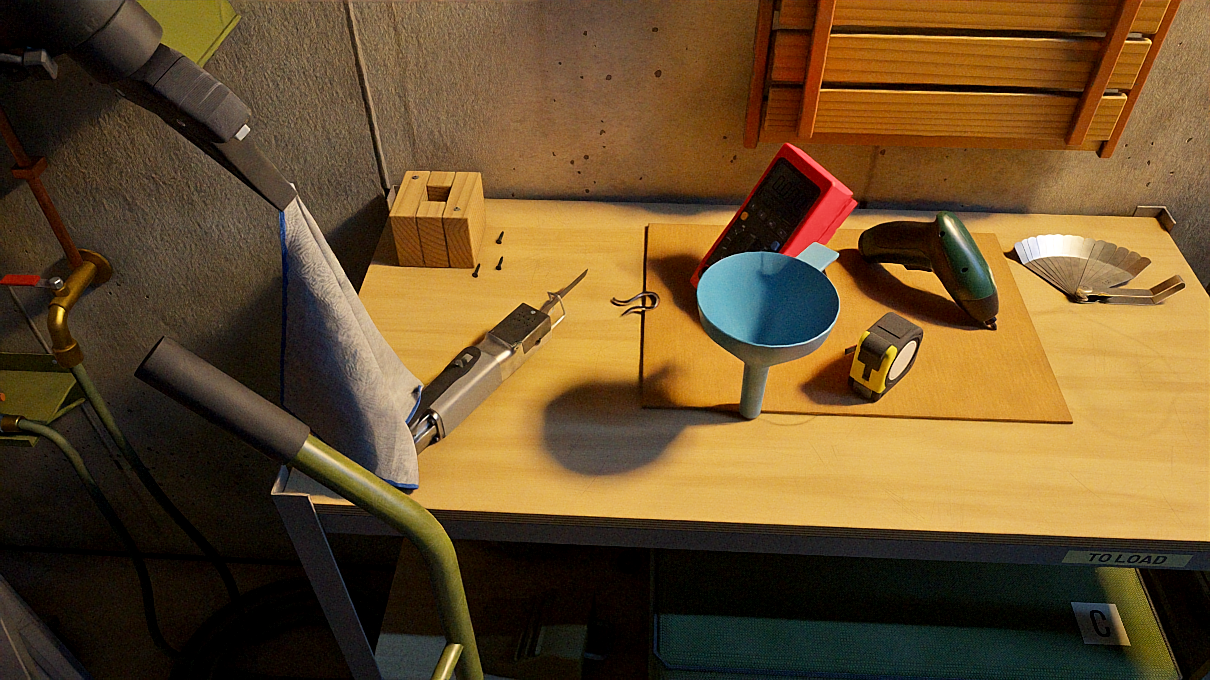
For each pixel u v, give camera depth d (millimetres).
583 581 1194
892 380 884
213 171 1152
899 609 1000
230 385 590
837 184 873
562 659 1032
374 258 1061
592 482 823
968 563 1041
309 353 736
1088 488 812
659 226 1093
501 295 1011
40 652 939
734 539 809
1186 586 1212
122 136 1122
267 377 1425
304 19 1000
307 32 1010
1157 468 827
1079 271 1024
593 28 988
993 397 887
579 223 1106
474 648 790
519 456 845
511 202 1139
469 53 1017
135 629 1704
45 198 1166
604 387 908
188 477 1631
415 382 853
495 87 1045
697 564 1044
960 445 849
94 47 503
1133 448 844
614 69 1020
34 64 480
